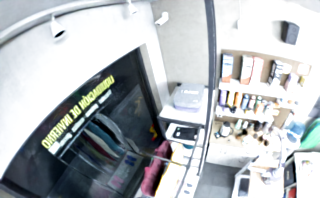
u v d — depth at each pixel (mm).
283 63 882
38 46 361
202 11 1008
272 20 701
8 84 246
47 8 249
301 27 524
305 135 979
